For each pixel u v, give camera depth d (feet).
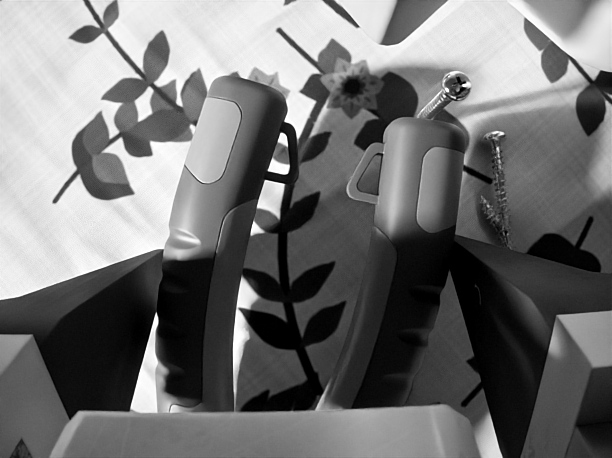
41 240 0.443
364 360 0.358
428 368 0.440
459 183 0.361
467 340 0.441
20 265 0.443
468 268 0.349
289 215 0.443
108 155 0.445
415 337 0.362
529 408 0.240
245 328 0.441
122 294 0.328
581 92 0.445
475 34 0.446
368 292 0.363
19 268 0.443
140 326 0.357
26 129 0.446
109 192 0.444
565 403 0.200
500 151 0.425
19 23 0.448
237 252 0.364
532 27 0.446
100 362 0.288
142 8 0.447
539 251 0.442
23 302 0.278
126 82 0.446
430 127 0.345
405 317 0.354
